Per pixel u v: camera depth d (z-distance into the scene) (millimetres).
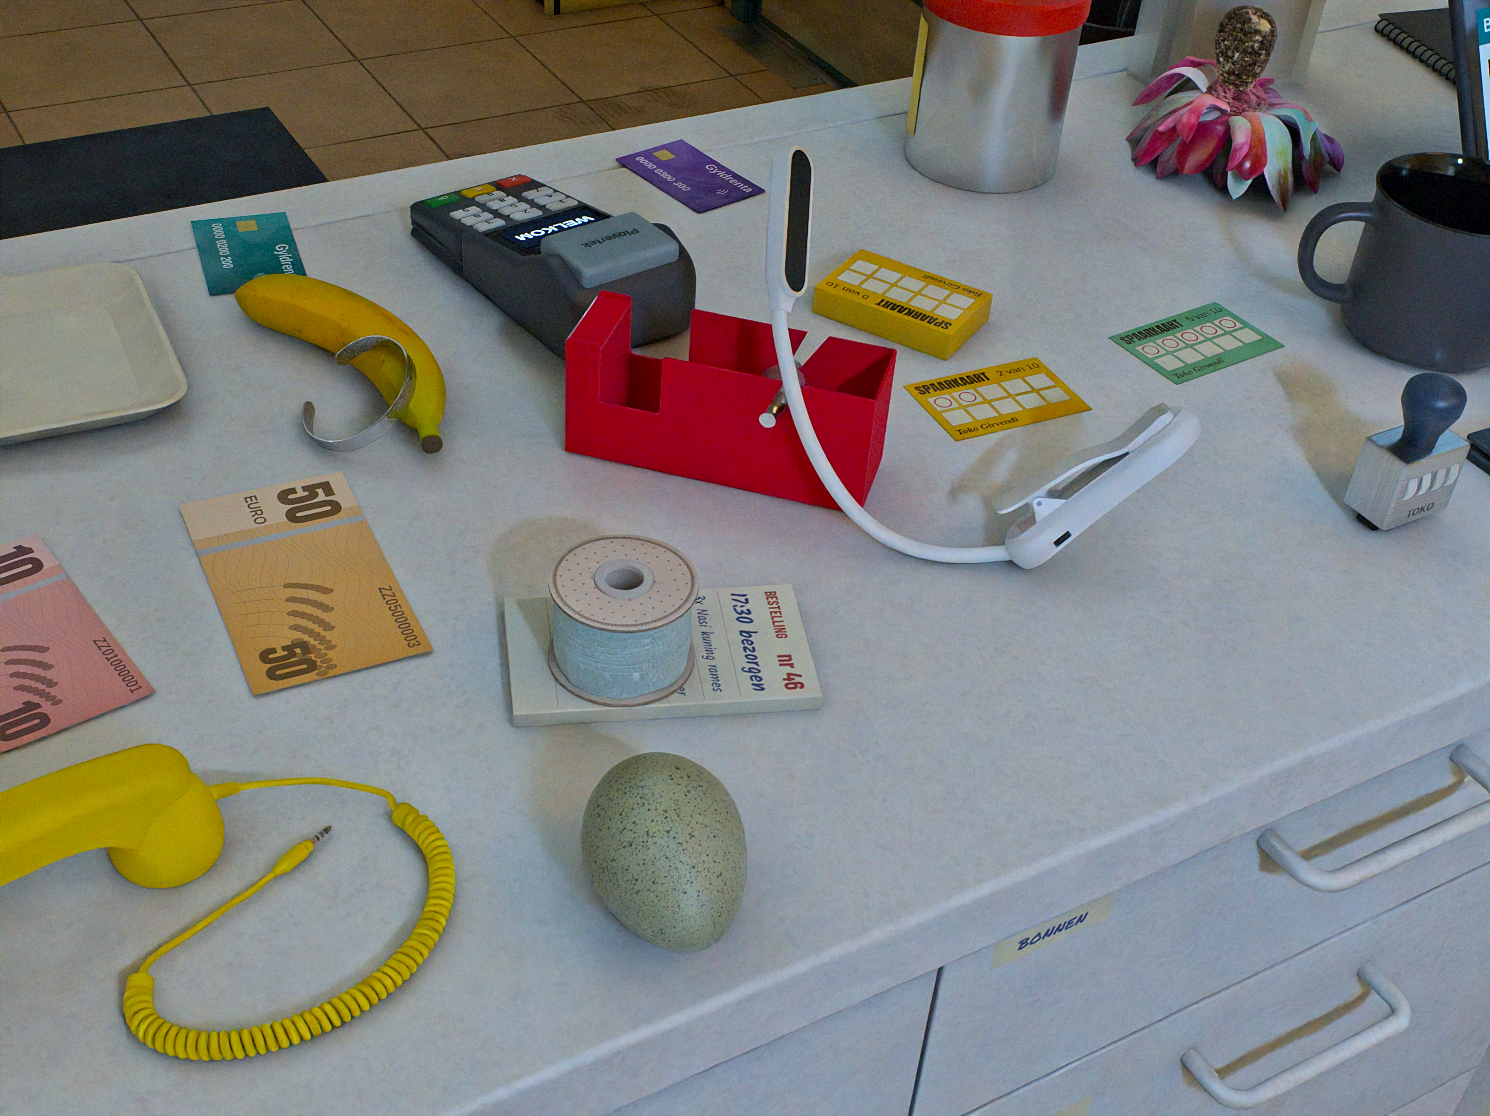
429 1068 615
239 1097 601
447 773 723
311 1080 608
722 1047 663
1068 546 869
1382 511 881
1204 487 915
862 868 699
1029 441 937
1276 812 782
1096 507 824
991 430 942
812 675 772
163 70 3301
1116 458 836
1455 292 980
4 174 2945
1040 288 1064
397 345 901
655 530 857
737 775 733
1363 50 1384
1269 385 996
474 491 871
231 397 919
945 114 1133
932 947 699
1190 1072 947
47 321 955
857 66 3375
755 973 656
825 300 1015
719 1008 647
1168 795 741
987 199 1149
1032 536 830
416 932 649
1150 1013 898
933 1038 797
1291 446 950
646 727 752
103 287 978
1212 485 917
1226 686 797
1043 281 1071
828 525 869
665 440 879
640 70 3449
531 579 822
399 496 864
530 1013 635
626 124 3262
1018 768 748
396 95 3289
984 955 777
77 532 826
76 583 798
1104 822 727
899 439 931
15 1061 606
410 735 738
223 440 889
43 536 822
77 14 3466
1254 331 1040
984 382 978
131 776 640
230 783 686
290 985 638
